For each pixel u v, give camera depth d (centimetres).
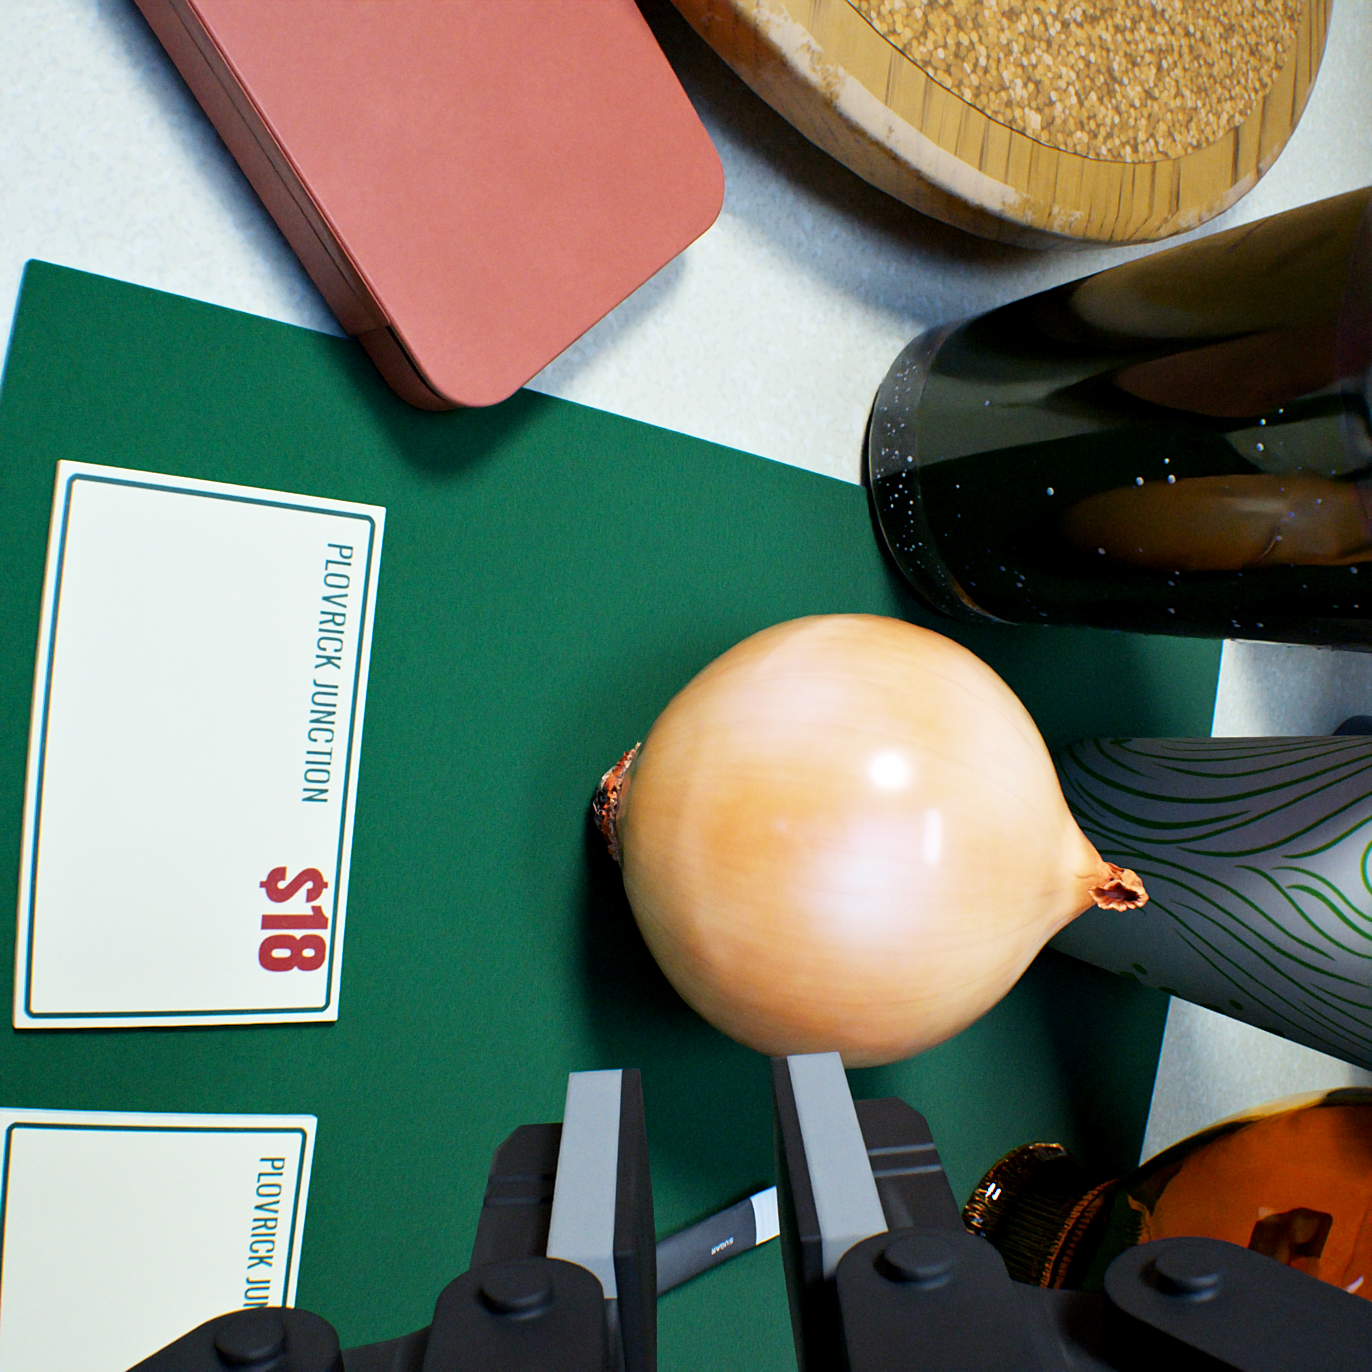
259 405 23.4
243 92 21.2
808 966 23.2
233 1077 23.9
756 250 29.8
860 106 26.7
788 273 30.3
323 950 24.5
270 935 23.9
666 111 26.2
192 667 22.9
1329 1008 28.1
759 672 24.6
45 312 21.2
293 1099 24.6
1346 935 27.4
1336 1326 8.8
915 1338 9.4
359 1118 25.4
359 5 22.2
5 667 21.3
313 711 24.2
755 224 29.7
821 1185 11.8
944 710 23.7
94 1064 22.4
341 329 24.5
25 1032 21.7
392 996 25.6
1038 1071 36.8
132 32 21.8
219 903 23.4
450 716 26.0
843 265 31.2
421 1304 26.3
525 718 26.9
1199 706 39.9
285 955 24.1
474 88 23.7
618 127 25.6
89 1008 22.1
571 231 25.1
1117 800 33.2
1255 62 34.7
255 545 23.4
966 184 28.6
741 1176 30.9
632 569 28.1
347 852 24.7
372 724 25.1
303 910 24.3
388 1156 25.8
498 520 26.3
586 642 27.6
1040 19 29.4
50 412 21.4
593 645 27.7
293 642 23.9
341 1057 25.1
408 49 22.8
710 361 29.3
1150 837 32.0
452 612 25.9
